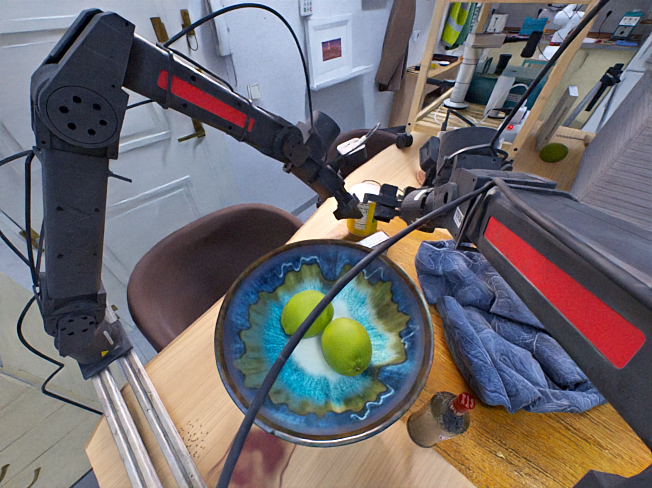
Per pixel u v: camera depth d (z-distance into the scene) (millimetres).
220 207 1553
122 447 337
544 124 952
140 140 1096
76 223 287
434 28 695
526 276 146
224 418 374
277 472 332
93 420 926
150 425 353
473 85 990
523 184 207
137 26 919
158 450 350
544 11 3175
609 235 120
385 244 149
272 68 1470
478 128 286
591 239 115
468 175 229
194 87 292
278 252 374
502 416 368
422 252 494
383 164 868
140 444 348
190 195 1384
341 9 1639
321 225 660
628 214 567
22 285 1077
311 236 633
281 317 340
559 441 348
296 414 256
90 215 292
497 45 860
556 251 126
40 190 972
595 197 587
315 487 322
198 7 1084
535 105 659
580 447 343
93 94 230
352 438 220
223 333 296
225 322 306
